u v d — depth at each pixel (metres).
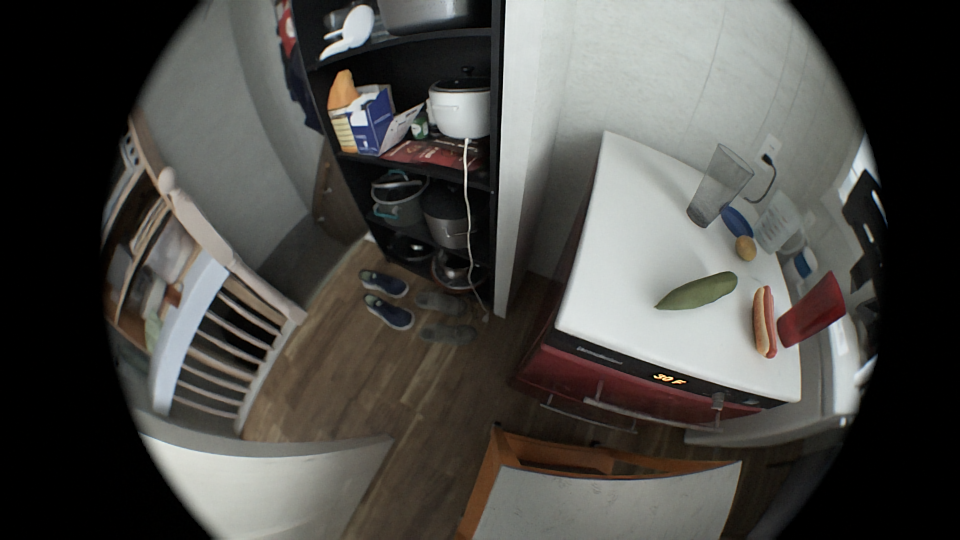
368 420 0.804
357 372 0.930
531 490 0.196
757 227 0.309
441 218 0.732
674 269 0.266
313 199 1.966
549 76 0.357
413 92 0.694
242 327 1.678
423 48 0.539
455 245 0.854
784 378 0.142
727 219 0.327
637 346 0.208
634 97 0.454
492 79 0.338
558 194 0.833
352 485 0.484
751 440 0.339
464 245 0.863
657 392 0.278
